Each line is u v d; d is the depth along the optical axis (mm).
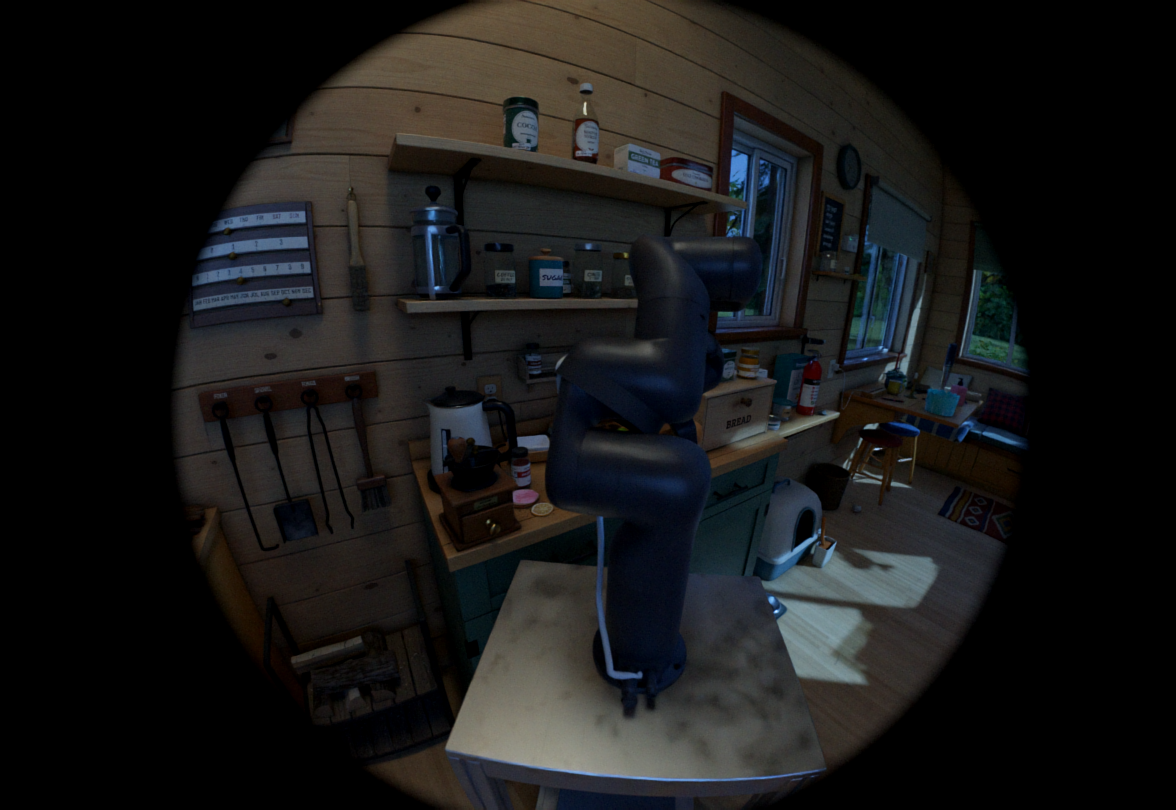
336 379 869
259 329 760
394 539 1081
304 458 888
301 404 838
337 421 912
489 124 898
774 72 1361
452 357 1030
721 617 537
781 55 1355
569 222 1101
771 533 1739
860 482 2776
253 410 781
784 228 1807
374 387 924
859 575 1821
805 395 1735
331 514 961
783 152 1636
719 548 1241
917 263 2744
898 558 1927
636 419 386
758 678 440
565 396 387
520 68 888
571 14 896
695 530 382
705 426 1089
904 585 1726
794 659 1382
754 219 1669
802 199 1735
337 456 933
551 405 1249
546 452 1029
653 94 1115
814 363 1693
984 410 2767
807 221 1742
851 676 1282
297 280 766
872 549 2016
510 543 733
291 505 857
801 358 1786
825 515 2359
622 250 1228
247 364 764
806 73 1466
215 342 711
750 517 1298
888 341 3030
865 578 1798
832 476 2521
